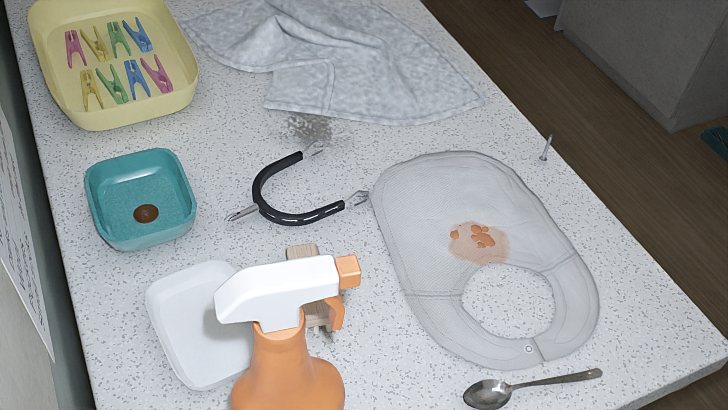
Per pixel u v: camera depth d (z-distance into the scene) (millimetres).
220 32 961
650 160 2188
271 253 716
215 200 759
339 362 637
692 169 2173
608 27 2343
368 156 821
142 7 984
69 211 735
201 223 736
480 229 751
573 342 663
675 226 2005
